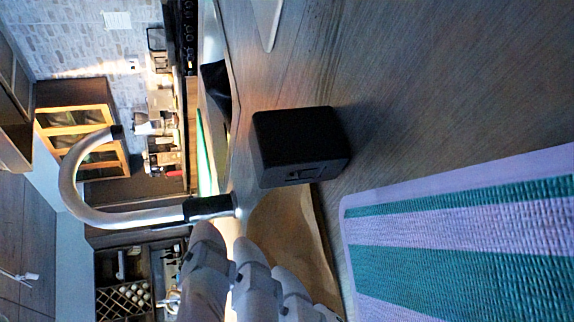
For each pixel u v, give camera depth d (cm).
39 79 367.6
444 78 15.6
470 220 14.5
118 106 428.6
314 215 30.3
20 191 488.0
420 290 18.1
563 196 10.9
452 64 15.1
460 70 14.8
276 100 39.3
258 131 24.1
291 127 24.5
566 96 11.0
